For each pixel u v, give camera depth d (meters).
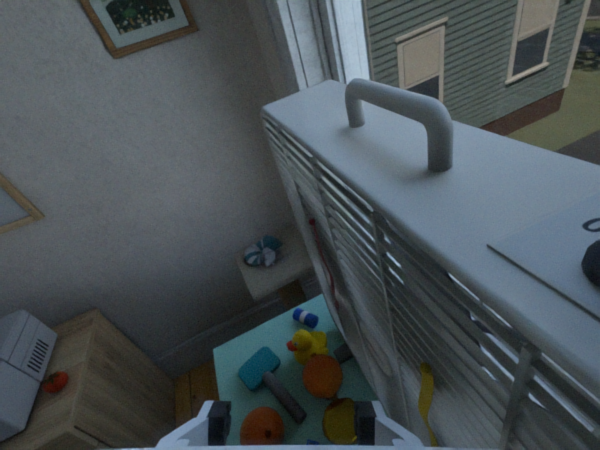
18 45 0.836
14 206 0.999
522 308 0.123
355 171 0.232
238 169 1.194
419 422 0.358
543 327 0.116
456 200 0.179
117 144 1.015
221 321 1.557
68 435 0.889
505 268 0.138
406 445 0.151
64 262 1.146
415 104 0.197
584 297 0.119
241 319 1.569
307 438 0.596
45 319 1.231
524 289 0.129
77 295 1.226
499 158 0.198
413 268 0.195
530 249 0.140
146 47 0.908
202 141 1.098
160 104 1.001
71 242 1.119
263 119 0.441
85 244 1.138
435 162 0.201
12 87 0.871
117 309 1.317
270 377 0.669
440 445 0.326
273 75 1.017
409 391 0.339
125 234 1.169
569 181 0.168
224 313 1.538
